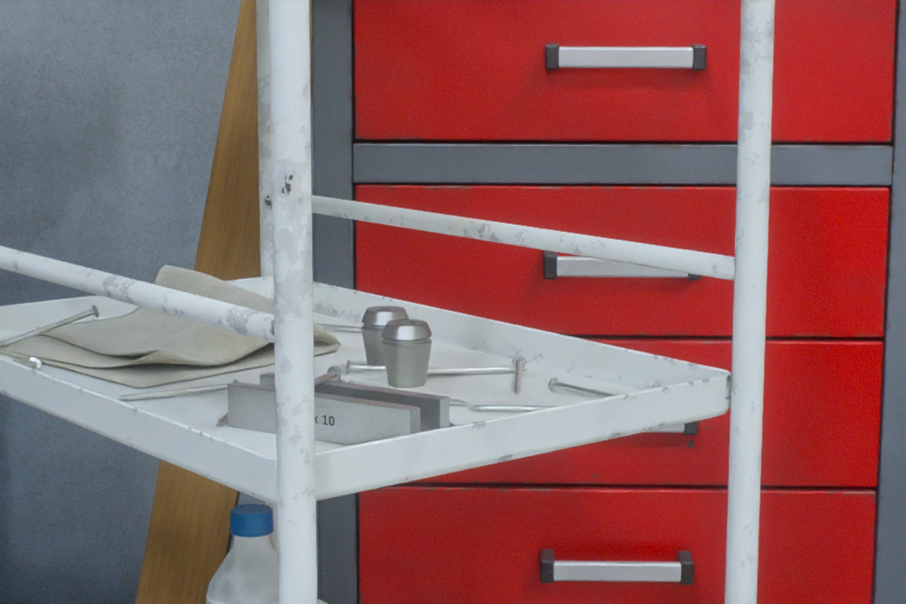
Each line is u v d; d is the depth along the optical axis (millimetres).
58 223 2170
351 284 1548
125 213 2164
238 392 984
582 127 1517
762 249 1004
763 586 1580
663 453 1563
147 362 1118
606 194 1526
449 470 902
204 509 1775
